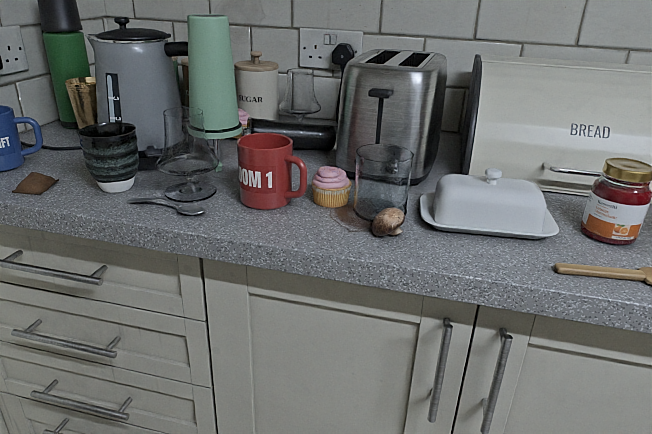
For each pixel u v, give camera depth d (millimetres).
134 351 868
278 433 866
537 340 651
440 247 653
